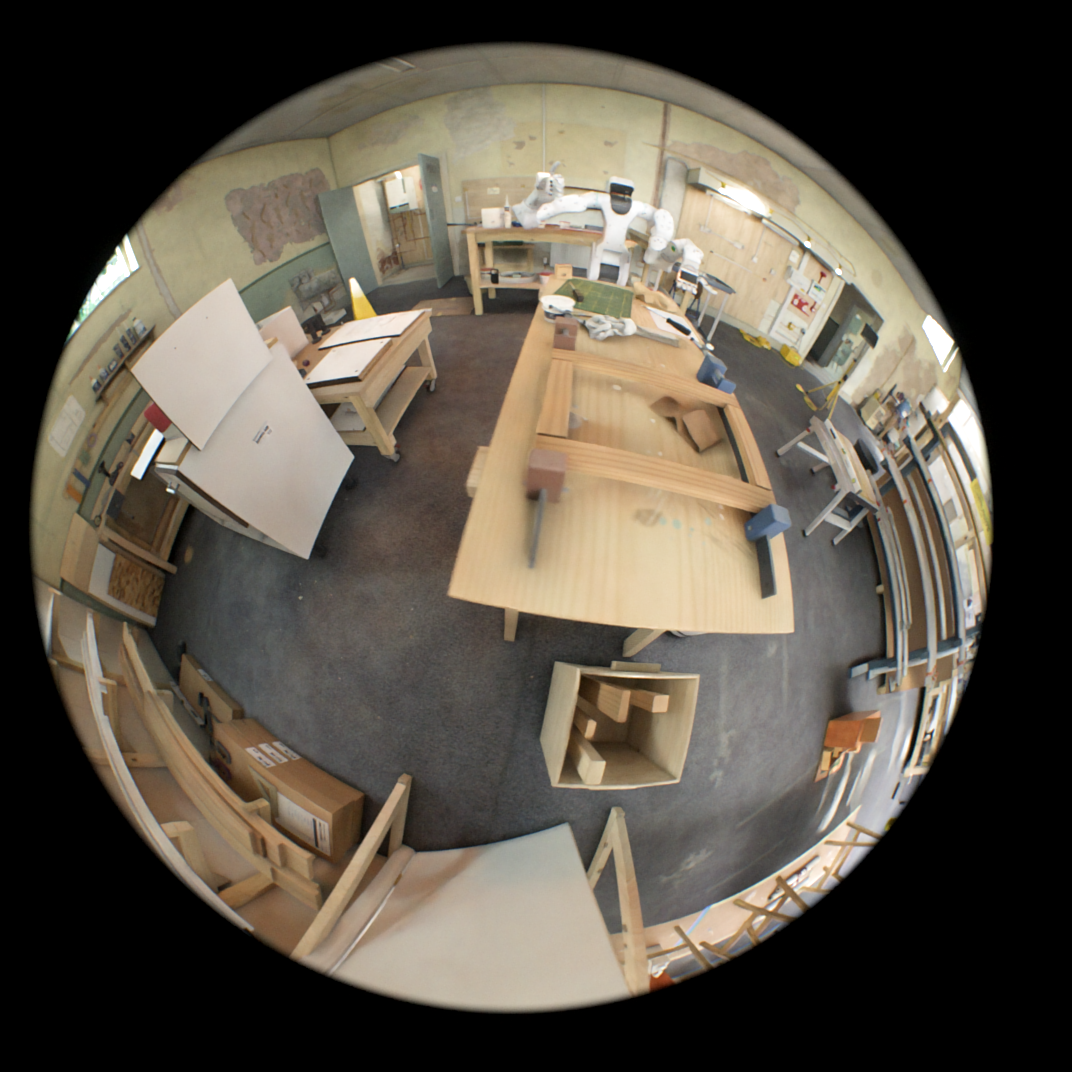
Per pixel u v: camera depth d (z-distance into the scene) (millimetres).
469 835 645
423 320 1140
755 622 316
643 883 420
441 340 1975
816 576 1025
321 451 998
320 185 1011
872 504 683
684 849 494
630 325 598
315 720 840
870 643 713
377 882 313
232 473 573
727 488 354
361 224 2010
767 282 1637
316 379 895
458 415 1535
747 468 386
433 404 1591
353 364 909
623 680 922
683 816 602
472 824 674
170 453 376
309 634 1013
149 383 179
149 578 897
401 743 833
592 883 446
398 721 874
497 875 414
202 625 970
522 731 865
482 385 1655
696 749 757
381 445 1223
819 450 1501
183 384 292
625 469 368
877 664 527
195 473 428
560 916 187
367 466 1401
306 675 929
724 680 878
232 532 1254
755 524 352
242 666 904
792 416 1676
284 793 469
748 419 1578
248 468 638
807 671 798
